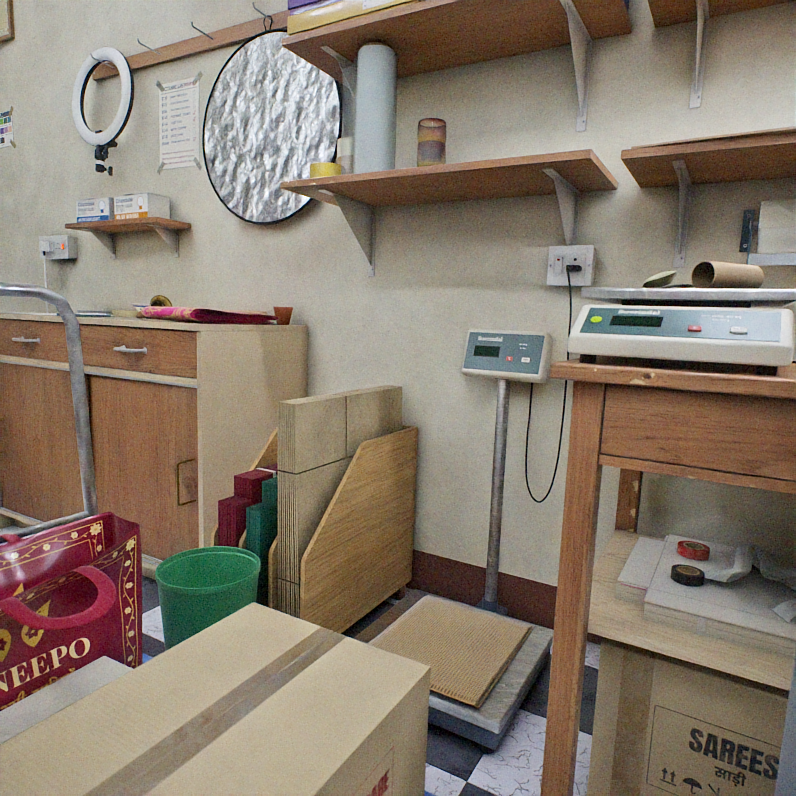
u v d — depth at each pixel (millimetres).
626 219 1397
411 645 1328
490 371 1476
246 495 1464
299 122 1791
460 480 1692
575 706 920
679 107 1318
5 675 895
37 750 606
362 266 1782
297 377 1890
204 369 1553
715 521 1370
